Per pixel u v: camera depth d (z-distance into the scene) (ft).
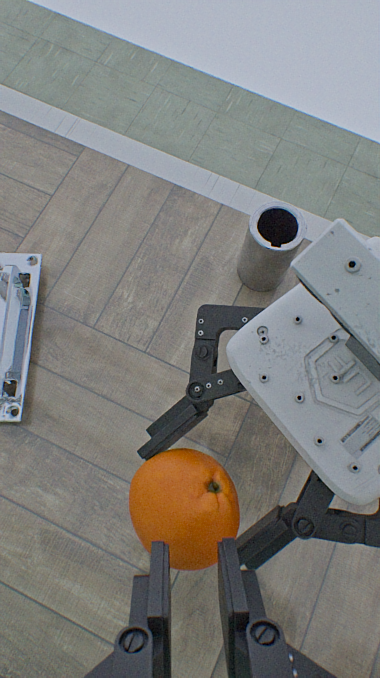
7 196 1.491
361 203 4.730
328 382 0.716
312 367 0.722
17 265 1.363
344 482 0.690
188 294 1.398
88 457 1.243
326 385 0.716
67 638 1.112
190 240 1.456
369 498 0.686
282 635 0.490
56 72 5.175
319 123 5.036
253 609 0.546
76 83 5.133
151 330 1.360
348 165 4.873
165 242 1.452
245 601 0.524
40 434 1.259
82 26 5.397
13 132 1.570
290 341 0.737
